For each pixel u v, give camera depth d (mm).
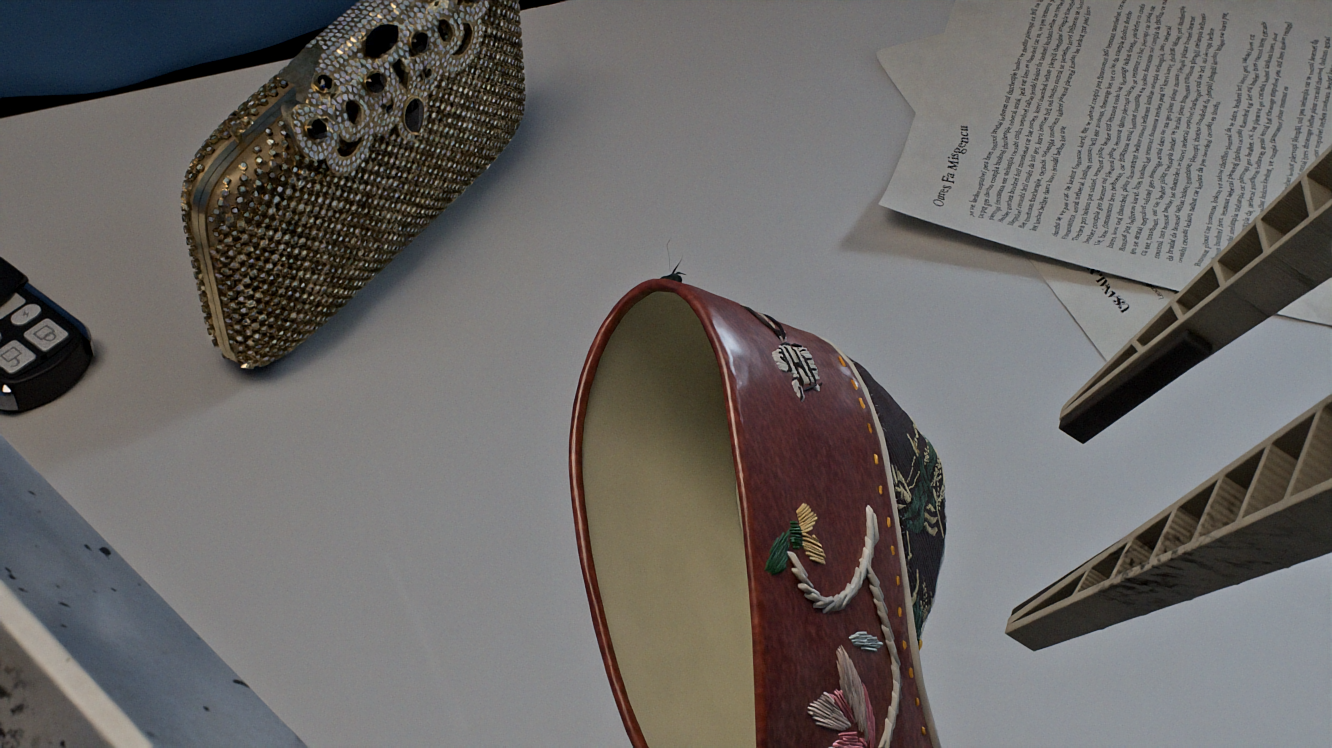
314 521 888
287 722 828
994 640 849
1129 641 848
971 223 983
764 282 970
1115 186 1005
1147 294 963
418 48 901
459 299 965
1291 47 1064
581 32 1078
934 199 996
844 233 989
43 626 197
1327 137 1024
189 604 862
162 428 919
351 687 837
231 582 869
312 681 839
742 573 421
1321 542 303
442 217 997
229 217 864
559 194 1006
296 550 878
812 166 1017
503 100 976
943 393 928
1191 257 976
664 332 408
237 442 914
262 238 878
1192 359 364
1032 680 837
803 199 1003
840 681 381
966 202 997
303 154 868
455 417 922
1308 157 1016
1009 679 837
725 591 416
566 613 858
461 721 827
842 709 381
